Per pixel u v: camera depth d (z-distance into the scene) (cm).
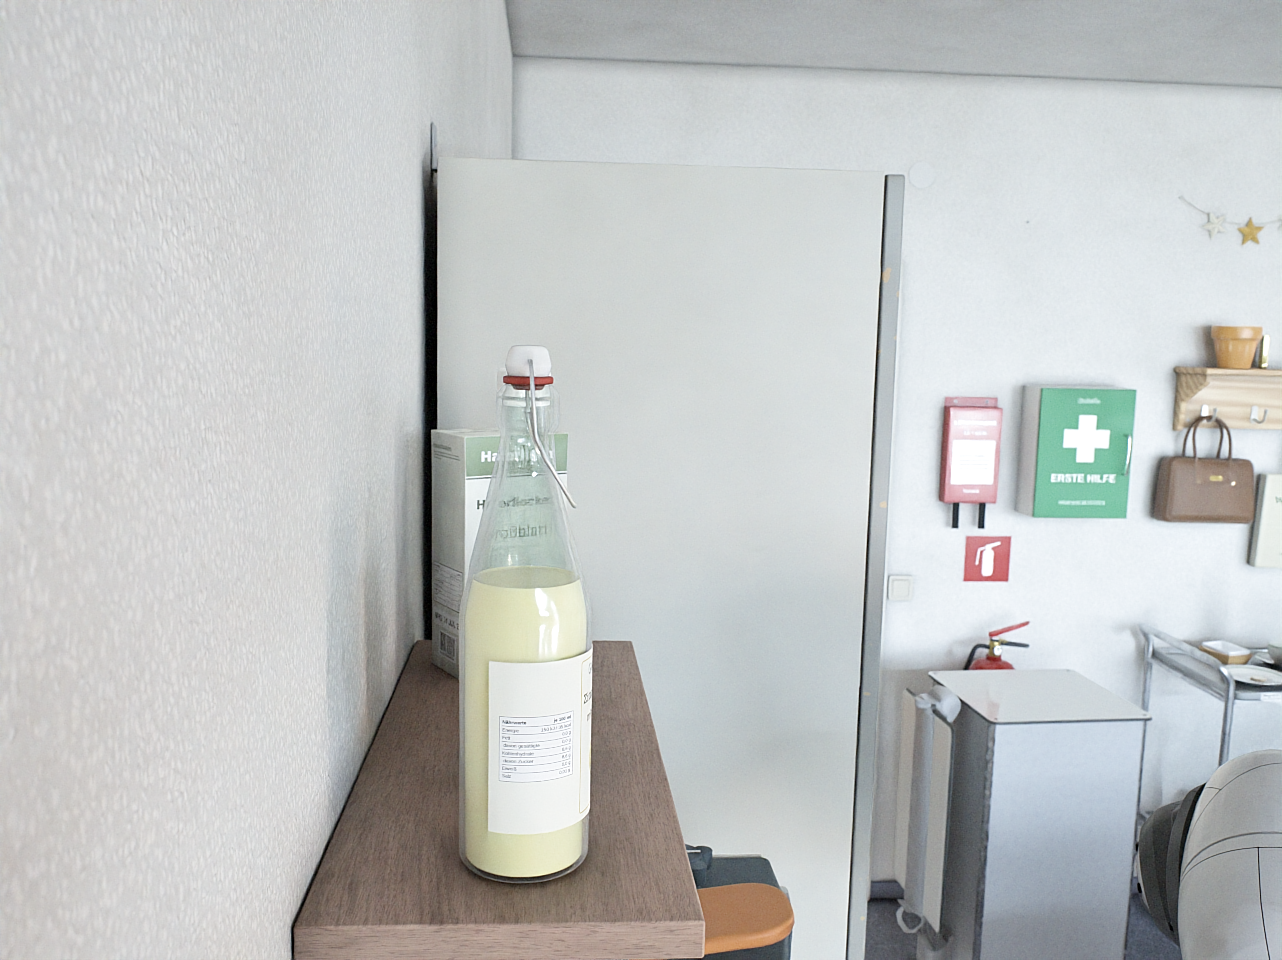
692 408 109.8
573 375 108.6
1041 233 351.7
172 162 36.4
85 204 29.6
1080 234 352.6
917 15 281.3
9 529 25.6
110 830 31.8
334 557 65.0
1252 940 58.5
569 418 109.1
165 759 36.4
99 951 31.1
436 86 118.1
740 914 82.2
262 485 48.4
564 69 335.3
